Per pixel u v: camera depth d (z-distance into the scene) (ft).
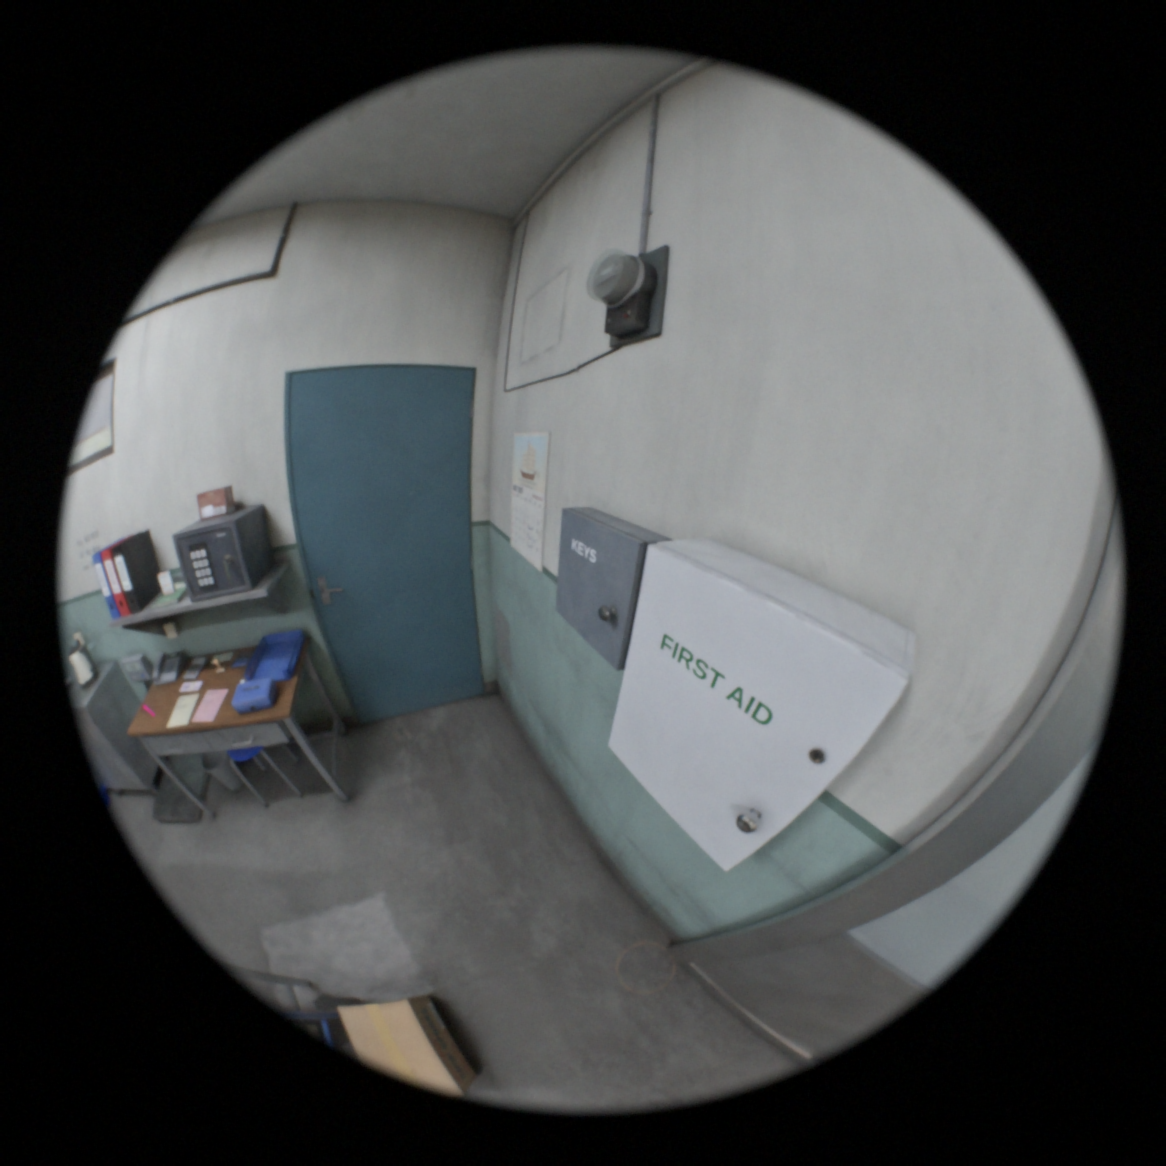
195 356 1.319
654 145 0.929
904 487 0.803
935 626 0.749
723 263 1.120
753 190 0.726
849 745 0.717
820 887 1.043
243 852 1.766
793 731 0.901
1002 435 0.391
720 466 1.544
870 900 0.650
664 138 0.828
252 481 2.799
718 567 1.219
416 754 5.027
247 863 1.656
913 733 0.799
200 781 1.982
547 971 1.986
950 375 0.499
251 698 2.382
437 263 2.949
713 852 1.247
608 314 1.770
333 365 2.916
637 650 1.611
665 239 1.338
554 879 3.356
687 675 1.329
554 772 4.726
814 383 1.008
